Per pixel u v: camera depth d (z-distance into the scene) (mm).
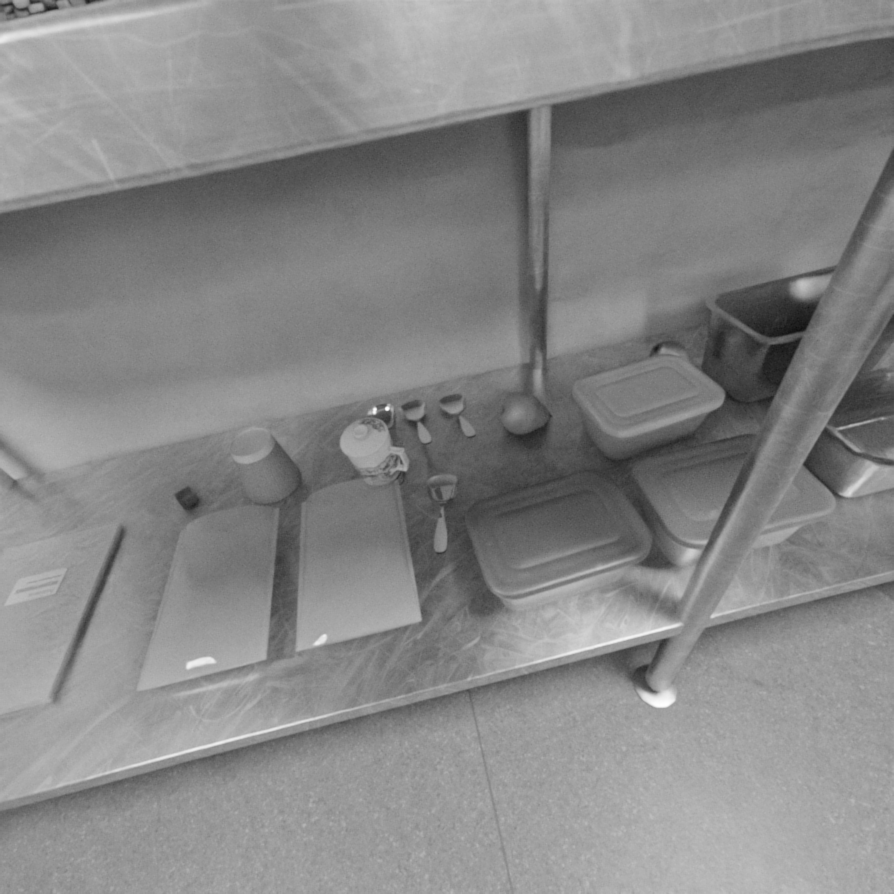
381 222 820
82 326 842
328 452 920
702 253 981
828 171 913
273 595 705
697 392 767
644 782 698
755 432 809
